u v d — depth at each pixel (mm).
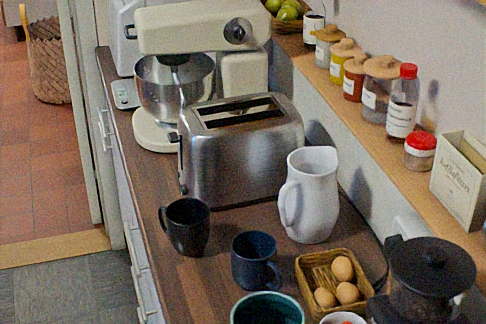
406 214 1156
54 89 3591
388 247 1139
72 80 2383
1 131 3420
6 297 2411
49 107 3630
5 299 2403
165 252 1310
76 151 3252
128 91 1843
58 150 3261
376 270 1261
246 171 1379
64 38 2287
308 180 1237
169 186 1496
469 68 1159
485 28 1090
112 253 2624
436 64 1267
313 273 1248
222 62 1574
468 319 1034
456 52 1191
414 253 912
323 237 1320
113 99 1842
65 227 2760
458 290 851
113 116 1763
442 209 1131
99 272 2532
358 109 1425
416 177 1212
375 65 1329
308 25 1636
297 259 1225
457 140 1135
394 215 1247
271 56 1817
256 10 1507
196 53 1670
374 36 1506
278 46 1756
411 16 1327
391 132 1292
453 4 1171
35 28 3662
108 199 2495
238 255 1175
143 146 1611
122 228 2590
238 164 1363
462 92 1195
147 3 1825
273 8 1860
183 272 1262
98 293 2437
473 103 1166
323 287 1217
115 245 2626
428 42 1281
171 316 1167
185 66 1703
